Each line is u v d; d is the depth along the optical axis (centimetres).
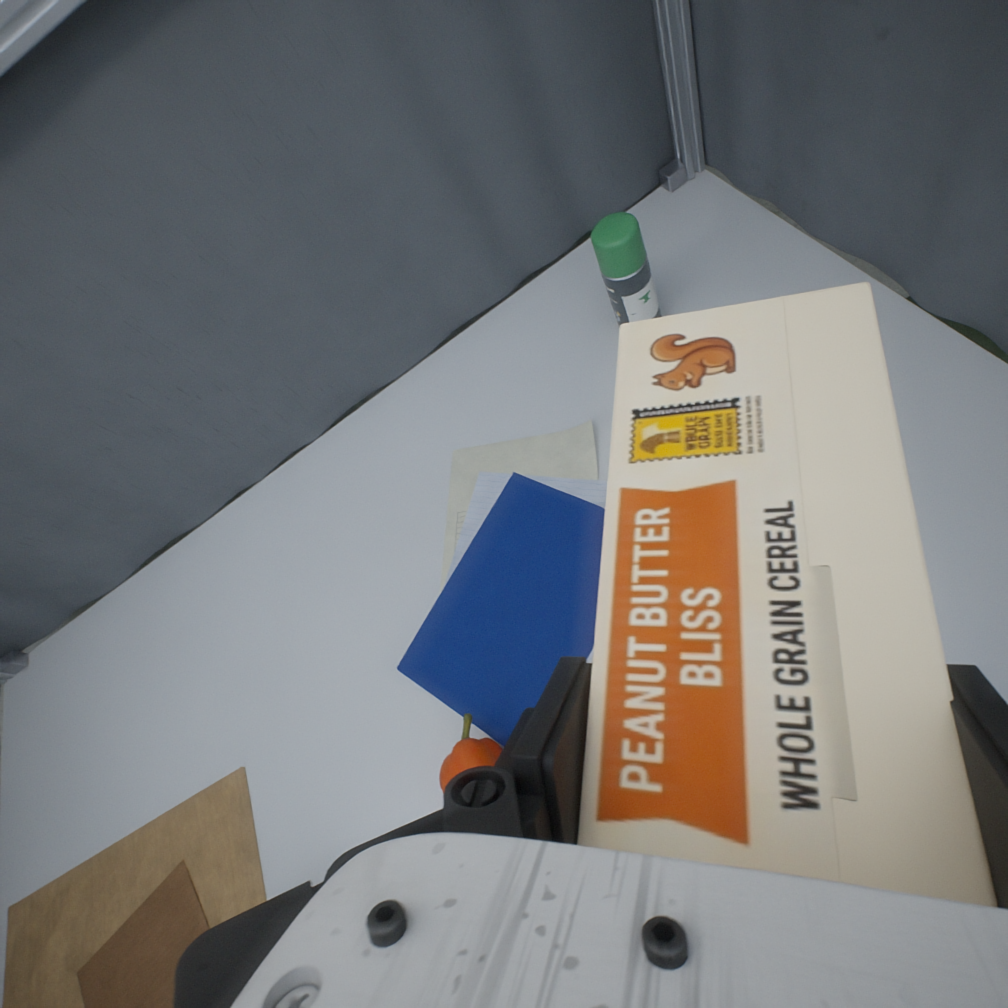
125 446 84.5
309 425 95.5
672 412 15.2
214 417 87.4
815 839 9.8
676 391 15.5
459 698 69.9
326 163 69.4
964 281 60.6
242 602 89.9
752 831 10.2
